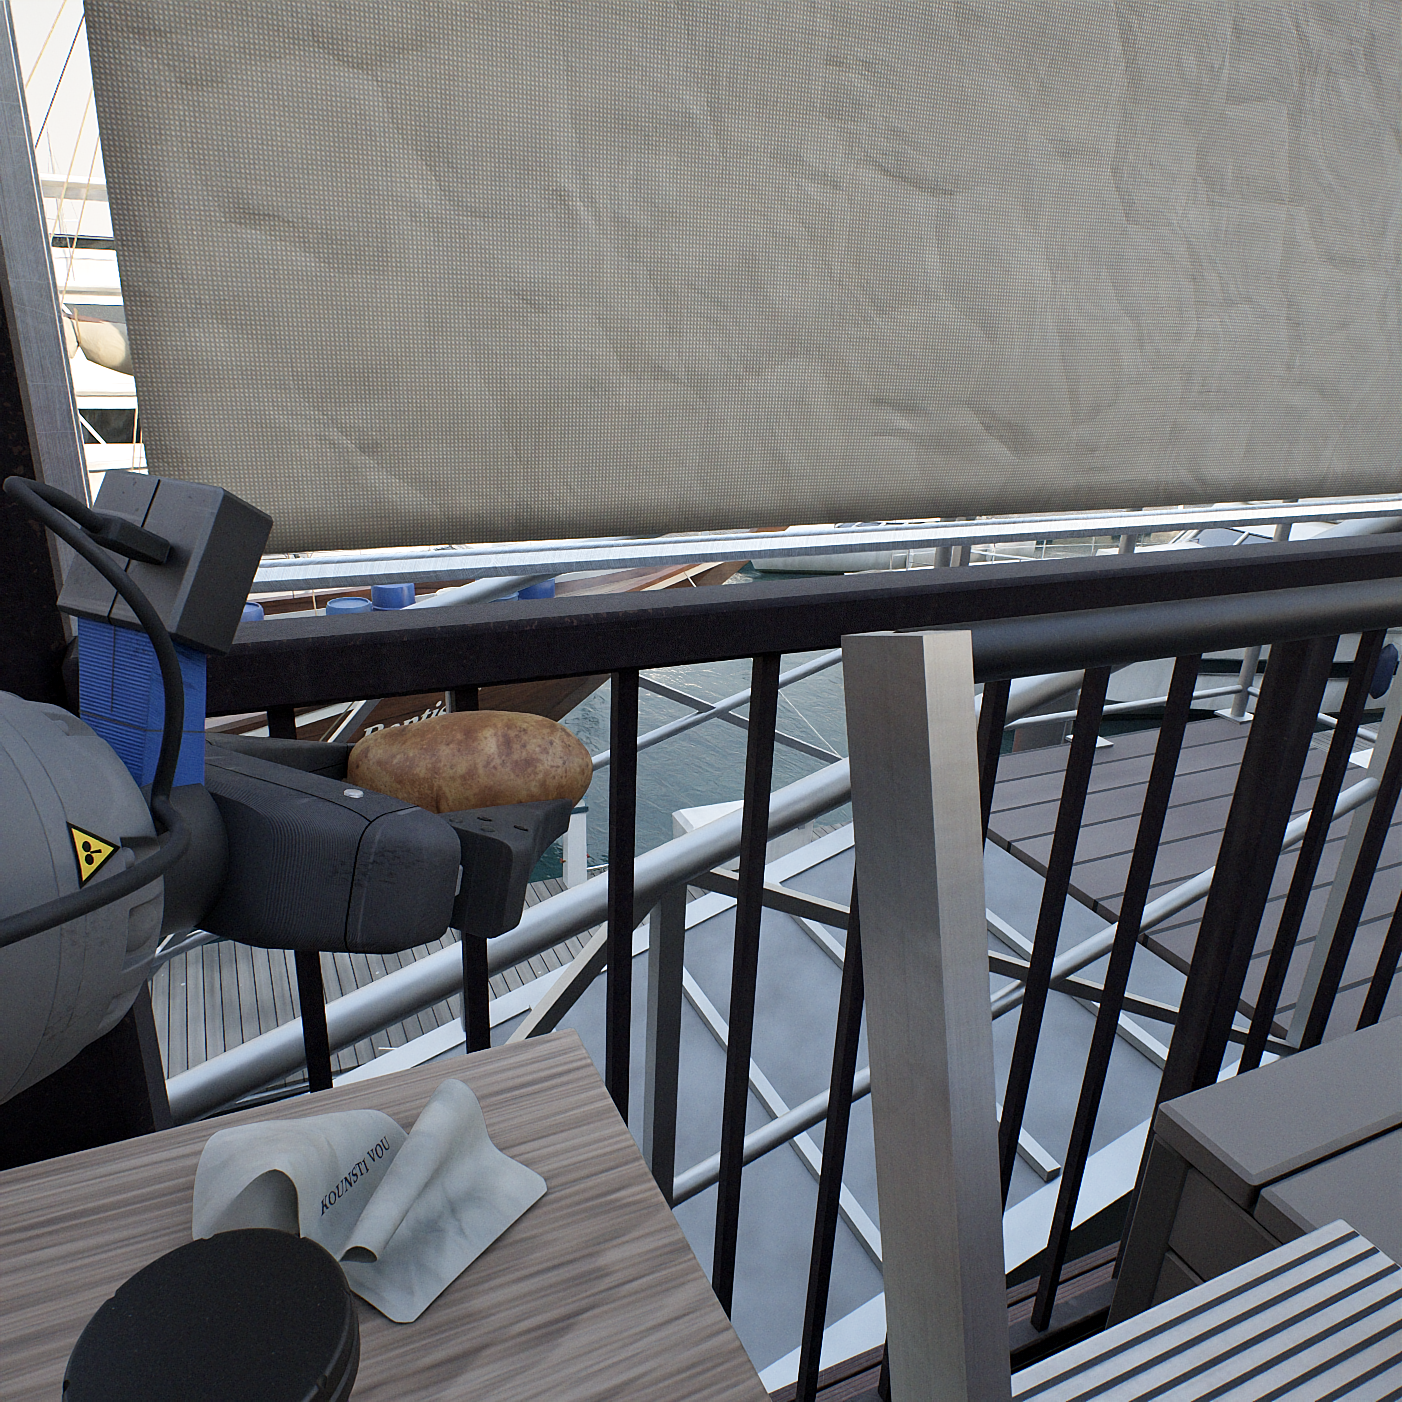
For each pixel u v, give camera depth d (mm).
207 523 273
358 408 548
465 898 326
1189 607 470
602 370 592
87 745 246
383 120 511
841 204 623
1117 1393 592
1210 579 844
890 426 689
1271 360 811
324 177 508
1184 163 715
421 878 303
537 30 525
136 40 464
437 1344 454
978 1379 415
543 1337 459
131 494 282
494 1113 583
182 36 470
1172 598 833
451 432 571
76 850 225
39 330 473
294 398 534
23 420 505
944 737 390
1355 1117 935
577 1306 474
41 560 526
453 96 519
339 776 459
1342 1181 864
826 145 608
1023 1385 594
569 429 597
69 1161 540
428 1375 441
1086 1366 606
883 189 631
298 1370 298
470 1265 492
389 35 501
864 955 446
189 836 232
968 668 392
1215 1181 896
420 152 521
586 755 448
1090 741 878
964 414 706
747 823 762
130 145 475
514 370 571
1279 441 851
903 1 599
